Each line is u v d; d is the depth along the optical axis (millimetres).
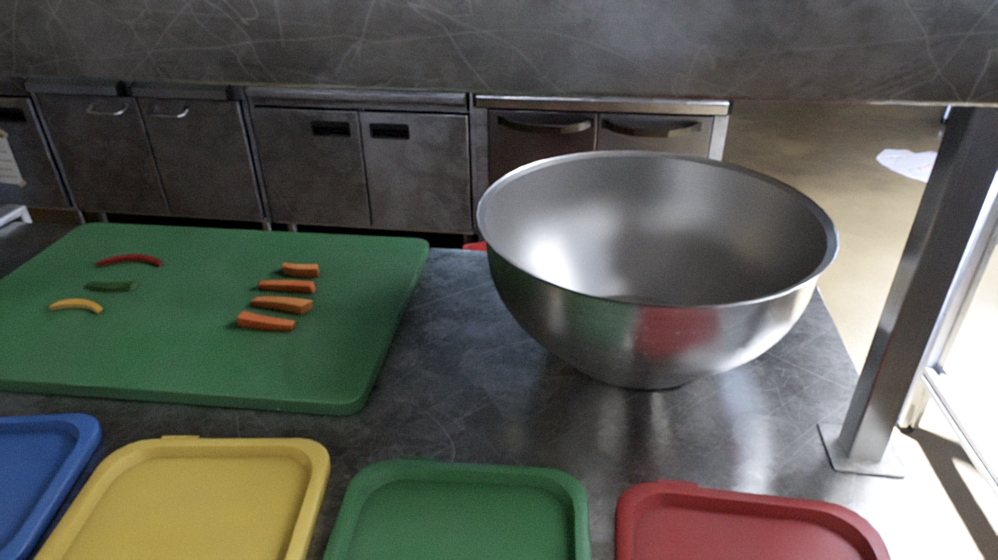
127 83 2339
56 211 3044
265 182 2495
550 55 179
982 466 1447
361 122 2294
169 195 2564
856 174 3290
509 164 2281
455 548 459
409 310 711
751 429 555
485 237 556
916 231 438
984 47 163
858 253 2628
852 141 3676
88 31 195
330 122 2309
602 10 172
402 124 2273
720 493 486
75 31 196
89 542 468
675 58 175
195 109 2362
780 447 538
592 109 2118
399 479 511
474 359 639
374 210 2463
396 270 753
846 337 2166
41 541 473
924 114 4041
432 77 187
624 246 736
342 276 743
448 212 2422
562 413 574
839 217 2896
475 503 491
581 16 173
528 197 692
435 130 2268
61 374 605
